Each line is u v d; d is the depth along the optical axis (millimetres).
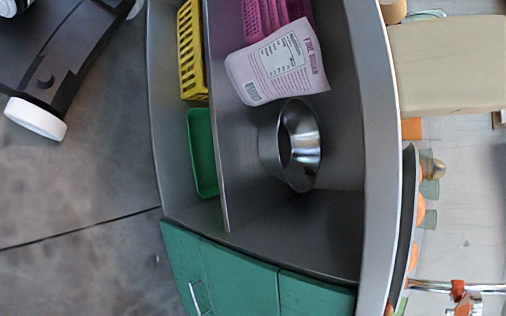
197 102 794
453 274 544
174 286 804
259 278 374
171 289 791
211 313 554
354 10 171
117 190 650
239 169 534
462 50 150
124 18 526
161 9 637
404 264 229
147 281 709
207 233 513
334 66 719
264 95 488
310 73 420
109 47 598
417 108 204
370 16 163
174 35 694
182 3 678
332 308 274
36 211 422
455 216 548
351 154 736
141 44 698
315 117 678
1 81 242
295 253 379
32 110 310
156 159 661
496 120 405
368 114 186
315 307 296
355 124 709
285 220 552
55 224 469
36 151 431
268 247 415
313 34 362
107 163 624
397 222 181
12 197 359
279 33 378
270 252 394
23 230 378
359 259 322
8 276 297
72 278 484
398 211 179
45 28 311
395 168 177
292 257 366
